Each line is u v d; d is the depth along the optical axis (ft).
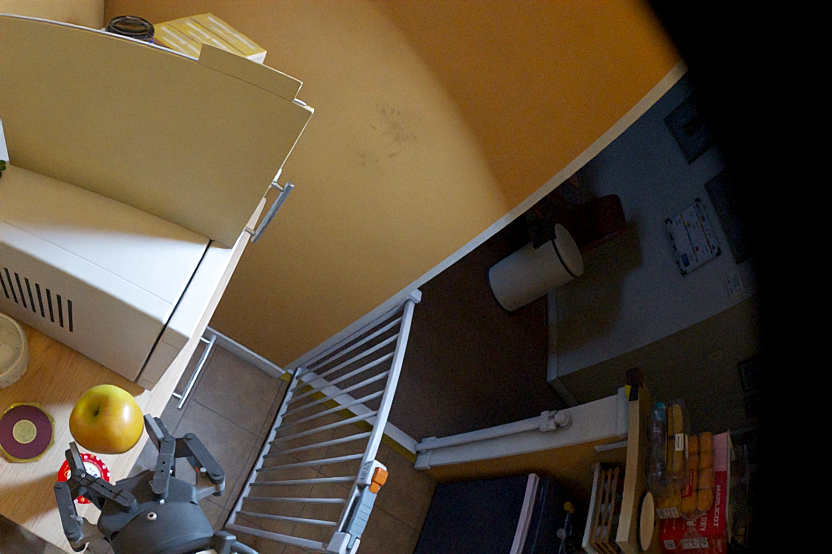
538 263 4.490
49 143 1.425
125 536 0.961
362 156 2.033
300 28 1.539
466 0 0.833
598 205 3.738
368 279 2.912
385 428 5.140
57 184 1.617
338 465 5.055
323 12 1.378
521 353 5.519
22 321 2.390
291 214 2.848
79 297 1.664
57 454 2.281
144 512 0.967
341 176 2.270
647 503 1.330
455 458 4.246
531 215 6.182
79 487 1.207
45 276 1.647
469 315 5.650
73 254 1.542
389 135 1.784
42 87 1.165
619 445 1.850
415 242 2.303
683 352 2.114
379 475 2.429
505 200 1.541
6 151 1.661
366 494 2.463
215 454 5.087
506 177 1.428
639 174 2.784
